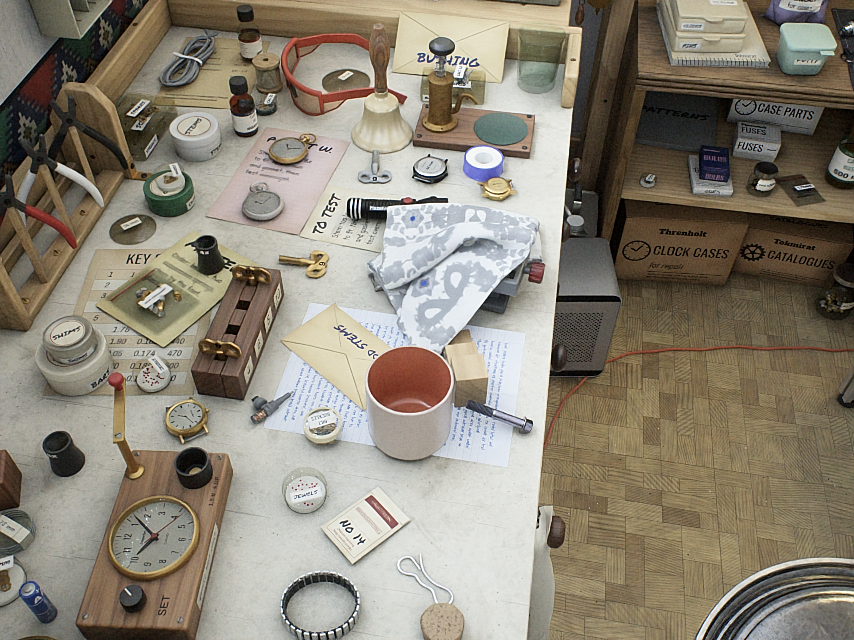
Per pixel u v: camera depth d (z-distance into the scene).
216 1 1.267
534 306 0.922
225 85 1.204
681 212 2.077
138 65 1.219
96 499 0.761
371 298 0.928
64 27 1.015
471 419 0.821
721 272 2.178
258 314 0.858
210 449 0.797
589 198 2.083
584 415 1.937
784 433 1.908
